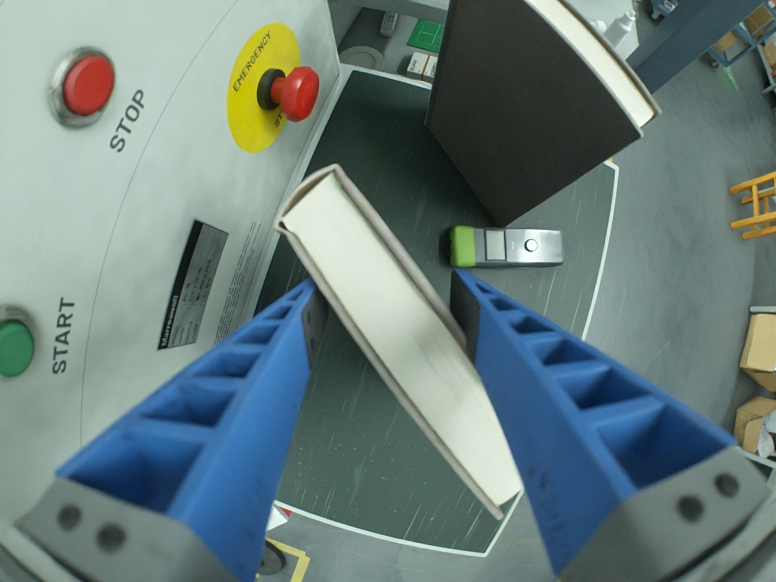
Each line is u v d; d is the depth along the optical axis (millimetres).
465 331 108
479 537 313
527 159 209
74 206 90
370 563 1178
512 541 1179
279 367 71
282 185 296
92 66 64
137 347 158
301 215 112
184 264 186
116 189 111
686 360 1207
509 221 294
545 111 161
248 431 50
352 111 332
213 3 109
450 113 267
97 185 99
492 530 313
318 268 111
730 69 1286
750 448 974
